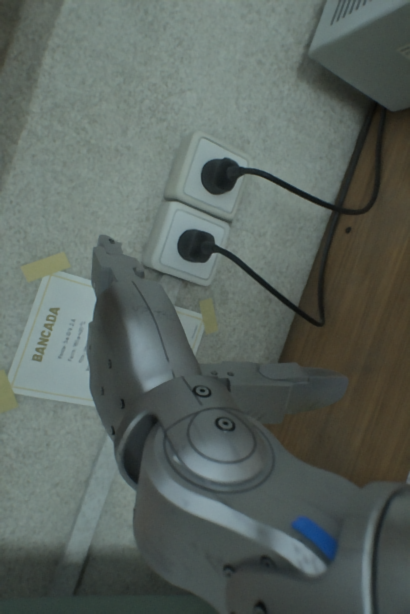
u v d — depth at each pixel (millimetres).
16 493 537
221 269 598
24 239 496
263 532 141
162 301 238
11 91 471
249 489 157
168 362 210
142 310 226
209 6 538
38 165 490
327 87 619
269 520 144
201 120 555
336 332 566
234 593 143
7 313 501
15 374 511
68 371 533
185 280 579
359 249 575
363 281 552
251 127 583
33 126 483
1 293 496
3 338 504
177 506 151
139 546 172
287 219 627
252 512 148
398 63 485
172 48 528
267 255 623
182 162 513
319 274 620
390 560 116
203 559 155
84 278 524
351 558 122
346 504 151
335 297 587
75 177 507
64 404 542
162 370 206
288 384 238
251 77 573
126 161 526
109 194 524
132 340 212
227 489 155
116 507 591
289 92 597
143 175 537
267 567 139
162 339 217
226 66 558
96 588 598
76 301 524
